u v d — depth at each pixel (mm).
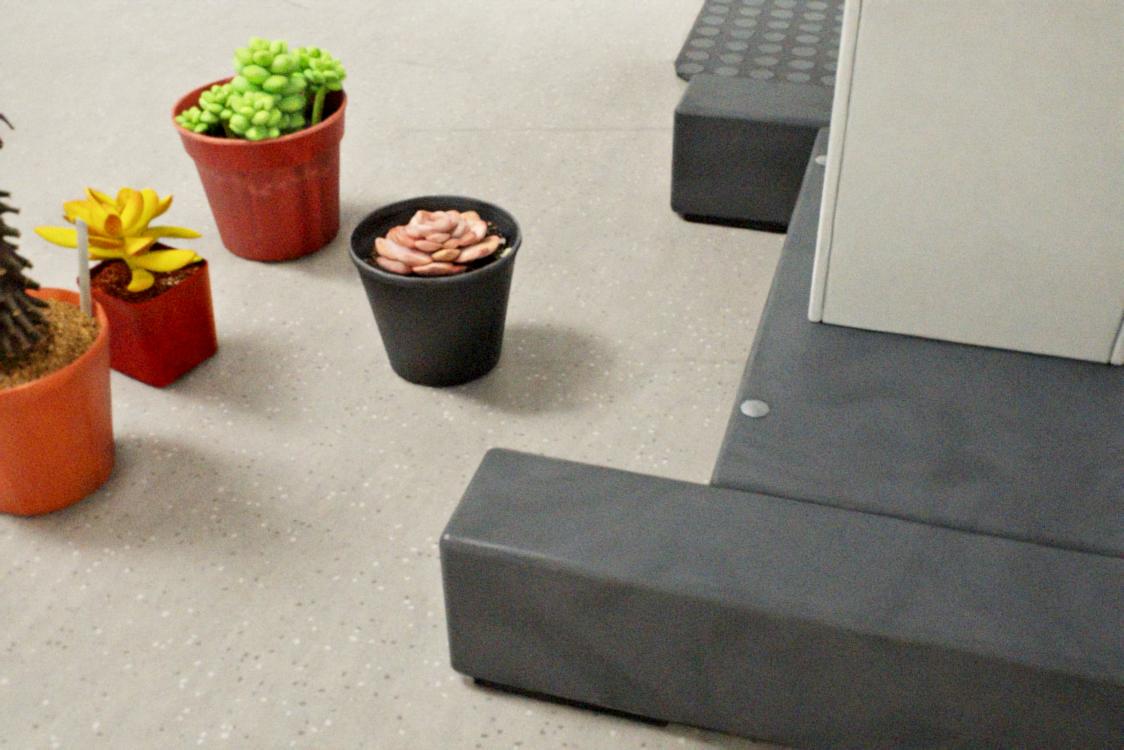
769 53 1027
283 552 568
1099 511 468
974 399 525
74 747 482
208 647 522
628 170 877
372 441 633
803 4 1121
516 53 1057
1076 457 494
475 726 488
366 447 629
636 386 669
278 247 772
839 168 529
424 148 909
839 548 452
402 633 528
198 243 799
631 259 777
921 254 539
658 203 836
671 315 725
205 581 554
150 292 649
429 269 624
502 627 475
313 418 649
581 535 459
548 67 1031
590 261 776
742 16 1097
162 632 529
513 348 699
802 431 509
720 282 754
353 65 1039
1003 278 535
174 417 651
